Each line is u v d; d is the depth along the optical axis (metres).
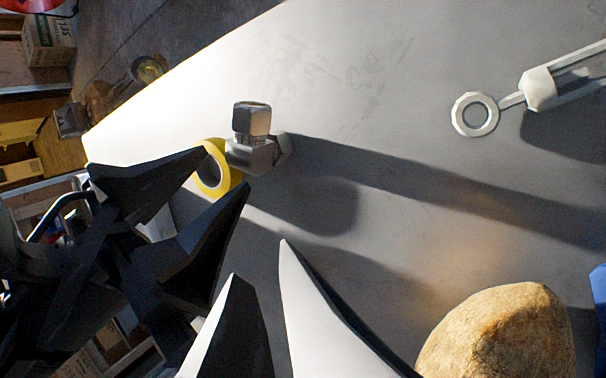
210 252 0.161
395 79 0.168
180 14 1.321
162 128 0.305
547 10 0.115
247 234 0.284
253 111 0.165
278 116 0.220
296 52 0.196
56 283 0.107
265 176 0.247
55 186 2.129
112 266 0.130
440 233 0.183
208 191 0.265
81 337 0.116
